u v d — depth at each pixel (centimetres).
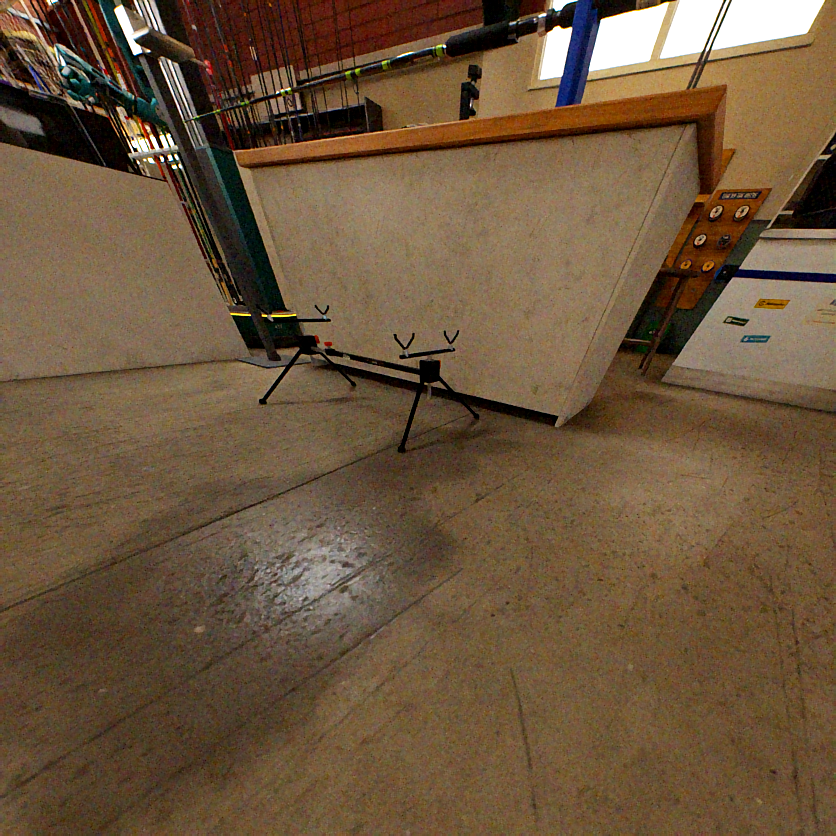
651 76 232.7
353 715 35.3
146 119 130.0
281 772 30.8
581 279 83.2
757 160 235.0
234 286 262.7
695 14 211.4
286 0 302.9
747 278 158.1
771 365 176.5
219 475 73.8
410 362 133.0
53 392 108.7
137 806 28.1
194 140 143.3
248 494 68.4
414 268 103.8
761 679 42.7
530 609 49.2
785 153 227.2
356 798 29.7
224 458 80.5
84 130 101.4
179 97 132.4
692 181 77.7
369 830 28.0
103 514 59.5
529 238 82.7
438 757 32.8
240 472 75.6
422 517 66.5
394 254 103.9
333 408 117.5
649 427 128.4
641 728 36.5
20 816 27.1
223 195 154.9
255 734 33.2
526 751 33.8
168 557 52.1
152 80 95.3
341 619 45.2
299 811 28.7
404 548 58.3
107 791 28.8
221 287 287.4
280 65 341.3
